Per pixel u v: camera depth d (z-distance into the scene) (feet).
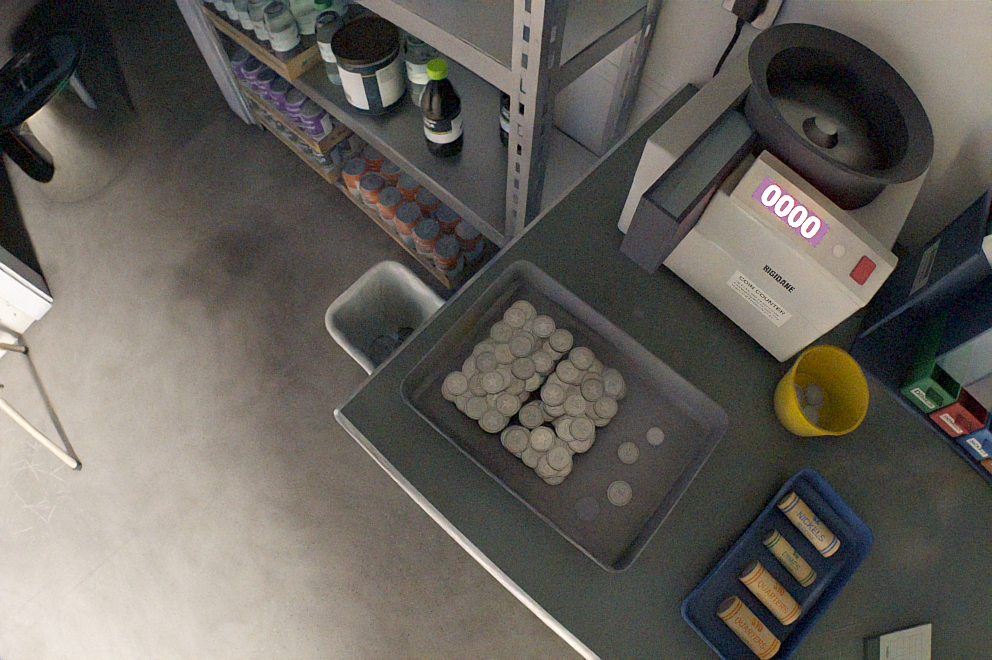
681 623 1.554
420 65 3.104
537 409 1.750
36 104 4.017
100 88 4.617
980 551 1.569
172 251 4.901
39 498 4.001
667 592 1.592
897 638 1.457
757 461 1.739
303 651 3.654
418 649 3.680
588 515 1.670
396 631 3.728
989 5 1.139
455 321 1.929
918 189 1.525
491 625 3.749
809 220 1.377
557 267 2.004
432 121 2.946
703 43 2.184
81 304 4.705
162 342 4.558
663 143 1.557
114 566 3.826
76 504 4.002
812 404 1.783
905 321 1.896
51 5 6.766
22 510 3.950
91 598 3.710
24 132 3.960
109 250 4.923
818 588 1.559
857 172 1.260
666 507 1.600
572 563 1.633
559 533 1.668
